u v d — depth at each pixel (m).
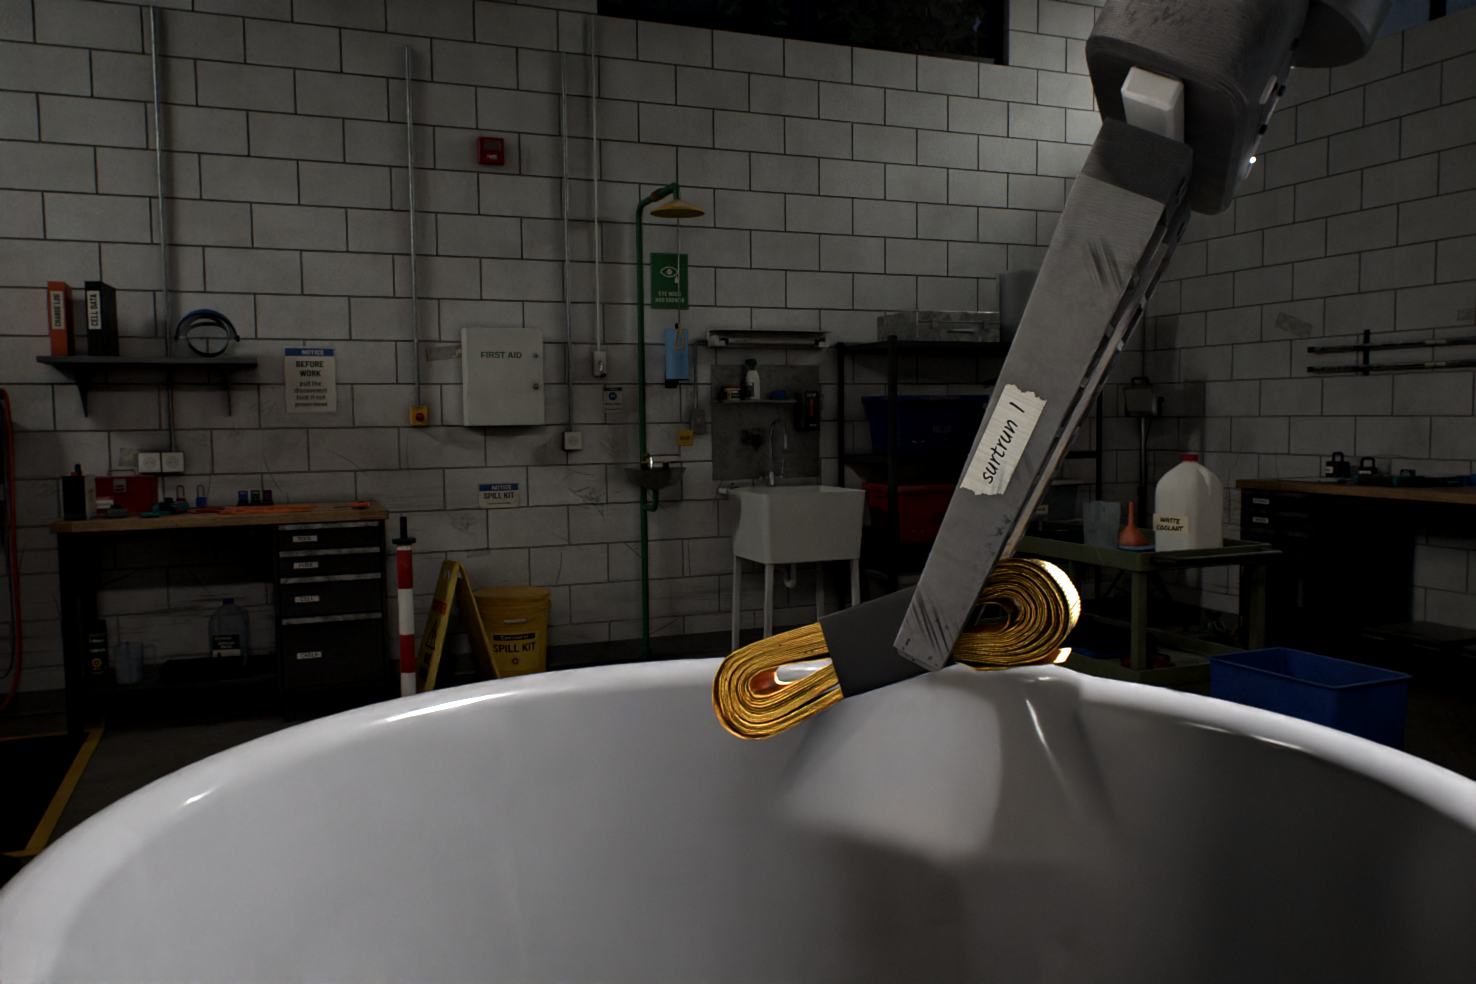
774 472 6.108
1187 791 0.367
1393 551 5.428
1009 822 0.412
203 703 5.091
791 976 0.425
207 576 5.162
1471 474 5.021
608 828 0.417
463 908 0.382
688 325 5.951
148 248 4.995
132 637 5.063
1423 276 5.364
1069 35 6.732
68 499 4.457
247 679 4.750
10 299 4.813
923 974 0.417
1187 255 6.720
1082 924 0.389
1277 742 0.342
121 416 4.995
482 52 5.477
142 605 5.070
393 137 5.349
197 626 5.159
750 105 6.007
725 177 5.979
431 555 5.529
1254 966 0.339
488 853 0.391
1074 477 6.937
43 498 4.902
